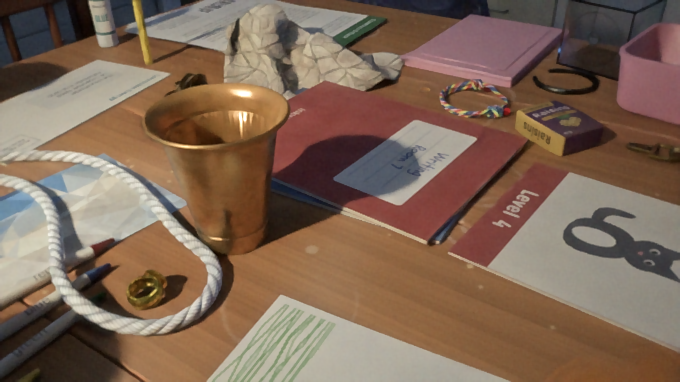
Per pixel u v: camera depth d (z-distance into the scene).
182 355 0.344
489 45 0.725
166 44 0.788
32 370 0.337
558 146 0.521
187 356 0.343
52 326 0.354
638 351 0.340
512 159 0.522
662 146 0.527
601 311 0.362
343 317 0.367
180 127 0.413
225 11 0.889
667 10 2.252
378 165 0.501
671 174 0.496
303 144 0.533
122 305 0.379
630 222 0.437
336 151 0.522
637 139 0.548
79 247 0.428
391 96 0.637
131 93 0.652
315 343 0.348
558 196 0.467
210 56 0.748
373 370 0.331
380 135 0.545
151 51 0.767
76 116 0.607
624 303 0.368
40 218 0.459
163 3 2.243
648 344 0.344
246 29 0.716
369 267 0.405
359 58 0.654
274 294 0.385
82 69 0.715
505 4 2.585
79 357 0.344
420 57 0.699
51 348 0.350
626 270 0.393
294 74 0.683
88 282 0.391
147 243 0.432
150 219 0.455
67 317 0.360
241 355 0.341
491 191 0.480
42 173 0.517
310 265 0.408
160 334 0.355
